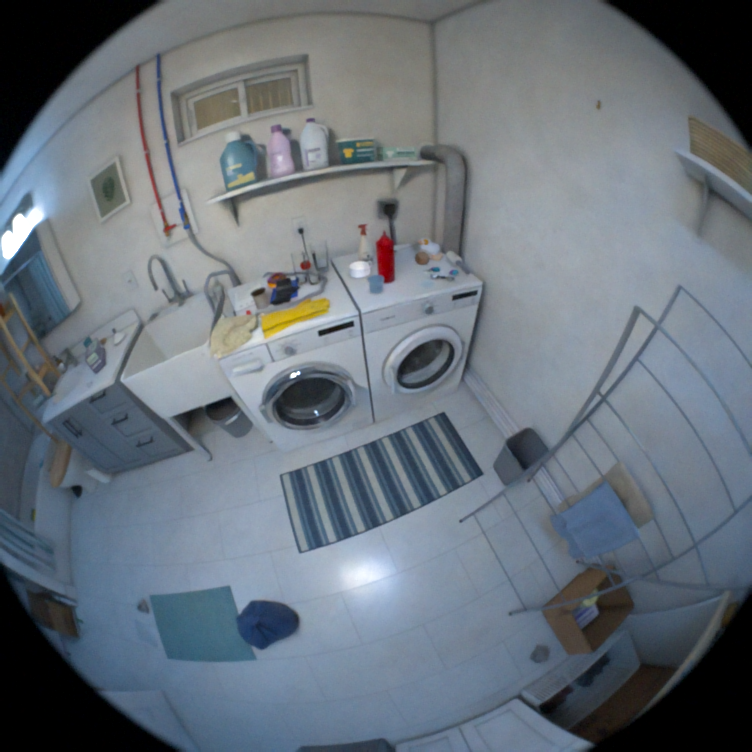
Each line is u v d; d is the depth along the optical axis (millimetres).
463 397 1740
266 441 1569
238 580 966
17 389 616
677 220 304
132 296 1055
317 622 854
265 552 1096
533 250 922
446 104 904
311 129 815
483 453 1454
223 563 1020
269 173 1010
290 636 784
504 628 762
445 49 619
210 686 423
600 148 420
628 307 593
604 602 644
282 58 565
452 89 799
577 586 694
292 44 503
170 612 715
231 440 1571
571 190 620
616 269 591
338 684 603
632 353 621
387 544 1144
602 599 663
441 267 1239
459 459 1438
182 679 381
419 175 1289
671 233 344
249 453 1508
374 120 975
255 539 1142
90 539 838
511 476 1200
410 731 360
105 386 818
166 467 1397
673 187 262
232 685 481
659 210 349
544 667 525
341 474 1415
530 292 1030
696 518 321
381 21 481
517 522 1149
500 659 637
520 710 284
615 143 359
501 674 568
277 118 811
